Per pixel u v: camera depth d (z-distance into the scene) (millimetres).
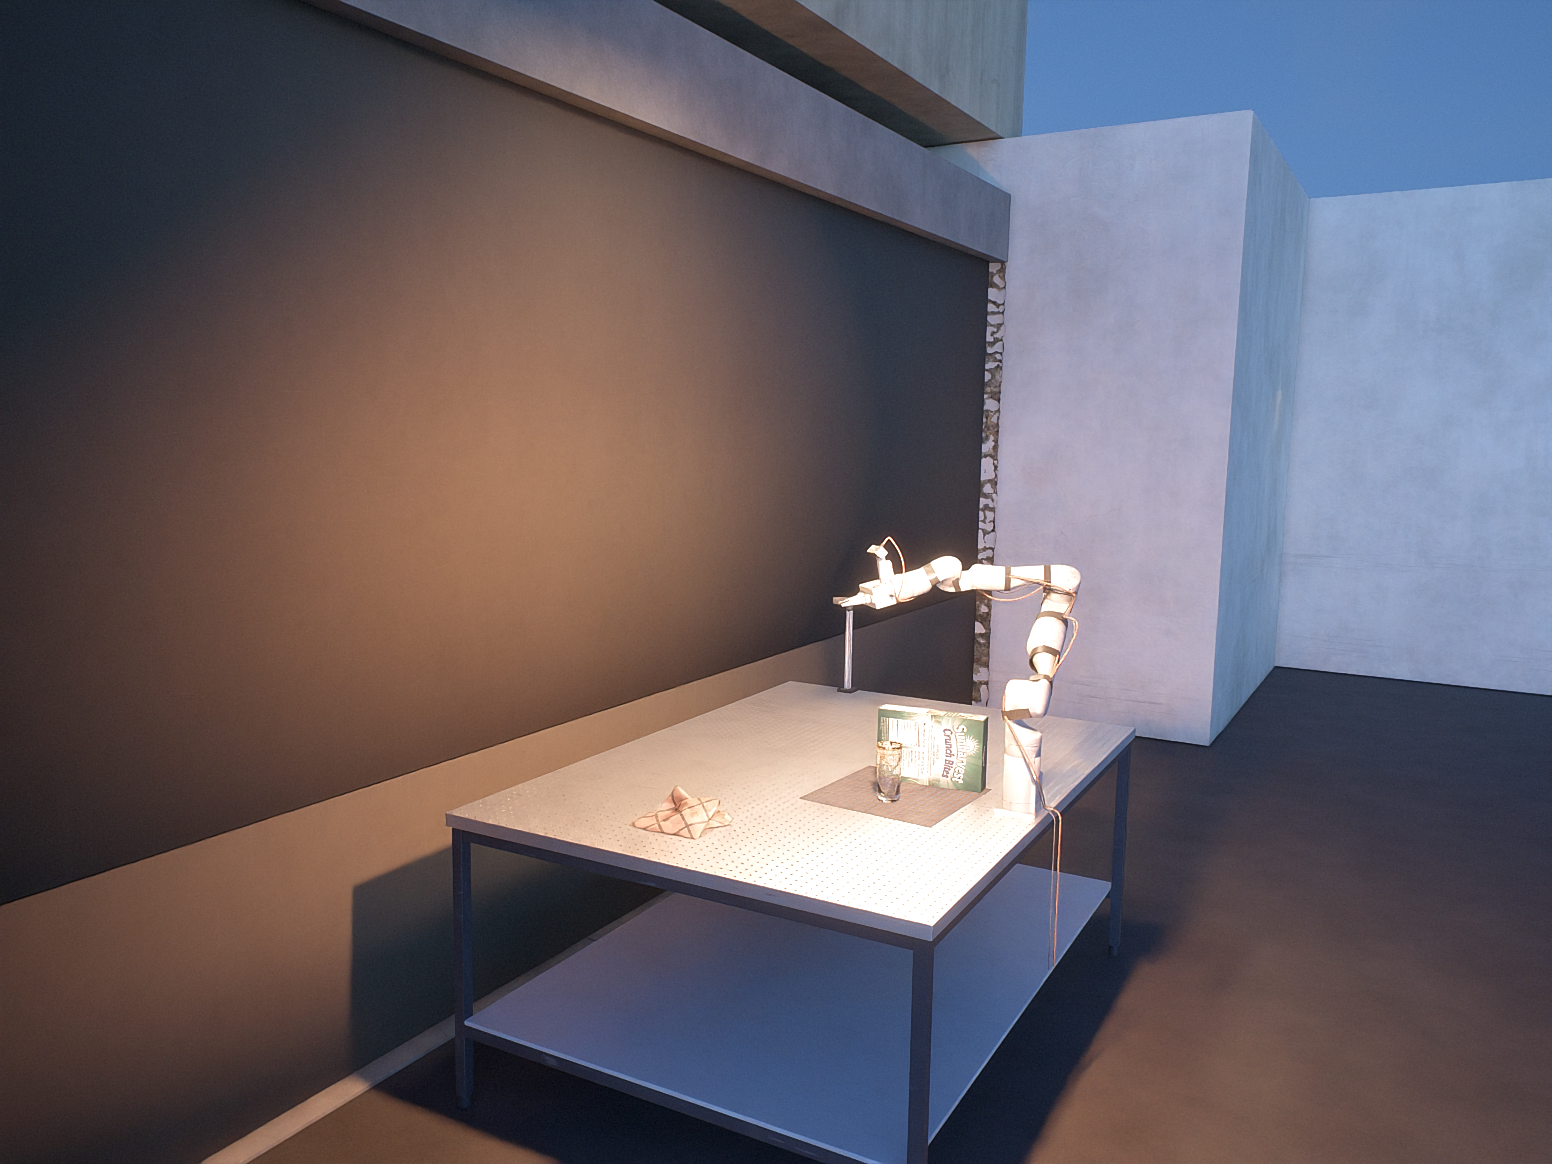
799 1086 2747
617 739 4108
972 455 6915
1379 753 6604
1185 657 6658
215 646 2736
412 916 3337
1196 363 6466
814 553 5282
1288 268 7873
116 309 2480
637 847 2743
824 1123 2605
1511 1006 3721
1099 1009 3633
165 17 2527
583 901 4014
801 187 4844
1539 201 7866
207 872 2766
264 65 2734
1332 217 8465
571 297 3716
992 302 6988
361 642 3101
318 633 2981
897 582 3249
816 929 3597
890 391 5850
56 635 2426
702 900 3802
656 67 3863
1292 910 4415
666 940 3505
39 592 2391
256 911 2891
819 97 4816
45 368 2368
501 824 2887
